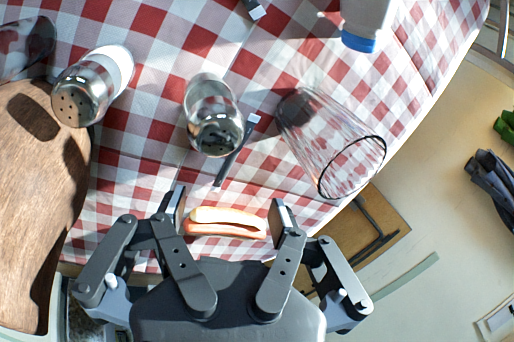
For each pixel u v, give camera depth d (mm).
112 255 75
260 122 214
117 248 80
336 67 193
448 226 815
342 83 209
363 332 1008
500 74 569
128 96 152
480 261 594
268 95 196
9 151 52
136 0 103
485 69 659
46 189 74
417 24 169
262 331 64
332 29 163
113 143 174
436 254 819
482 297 503
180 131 192
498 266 489
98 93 75
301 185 306
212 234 277
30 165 64
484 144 698
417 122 277
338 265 103
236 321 66
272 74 182
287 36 160
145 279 1955
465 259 674
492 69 614
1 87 55
